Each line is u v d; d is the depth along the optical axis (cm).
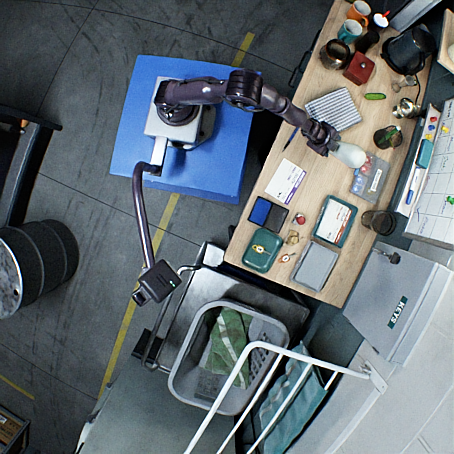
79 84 190.5
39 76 188.6
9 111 130.3
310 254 115.5
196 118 97.7
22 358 215.7
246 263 115.5
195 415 144.6
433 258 76.7
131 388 144.6
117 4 182.7
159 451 109.5
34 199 199.9
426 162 90.2
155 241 204.1
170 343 138.0
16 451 203.3
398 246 97.8
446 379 52.4
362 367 82.1
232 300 130.2
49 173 197.9
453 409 45.5
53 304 209.4
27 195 199.5
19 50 184.9
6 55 184.9
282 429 88.2
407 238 94.0
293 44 188.5
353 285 118.8
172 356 138.9
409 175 92.5
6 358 216.0
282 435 85.4
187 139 98.5
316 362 78.2
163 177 117.2
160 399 146.3
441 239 74.0
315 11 184.8
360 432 70.6
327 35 105.7
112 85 191.2
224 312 133.8
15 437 193.8
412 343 67.8
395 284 79.4
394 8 104.8
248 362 130.6
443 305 65.1
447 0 95.8
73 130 194.5
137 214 74.5
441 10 101.7
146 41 187.5
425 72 107.1
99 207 201.1
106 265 205.9
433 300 66.5
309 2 183.8
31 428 226.3
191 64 111.9
